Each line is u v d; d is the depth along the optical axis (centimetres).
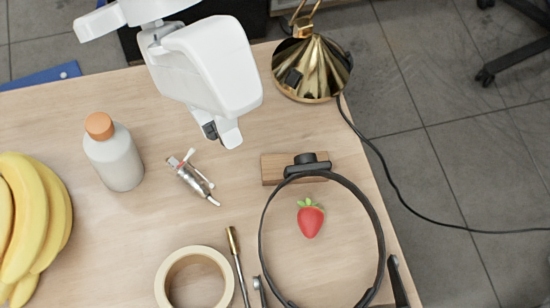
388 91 175.3
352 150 80.3
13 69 169.9
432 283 149.6
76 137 78.3
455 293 148.8
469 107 174.7
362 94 174.2
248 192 76.4
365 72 177.9
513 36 188.3
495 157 167.5
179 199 75.3
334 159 79.5
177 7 46.1
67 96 81.1
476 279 150.8
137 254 71.7
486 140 169.9
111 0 145.9
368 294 68.4
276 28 183.2
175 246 72.5
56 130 78.6
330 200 76.7
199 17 161.5
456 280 150.4
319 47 78.2
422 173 163.6
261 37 178.4
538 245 156.2
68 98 80.9
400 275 72.8
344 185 74.7
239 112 44.1
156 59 55.3
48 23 178.2
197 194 75.8
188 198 75.5
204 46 42.2
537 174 166.0
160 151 78.2
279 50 83.6
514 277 151.7
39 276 69.7
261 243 73.4
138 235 72.8
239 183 76.9
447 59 182.2
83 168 76.4
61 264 70.5
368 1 190.7
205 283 70.7
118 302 69.0
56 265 70.4
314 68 79.5
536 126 173.3
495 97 176.9
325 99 82.3
